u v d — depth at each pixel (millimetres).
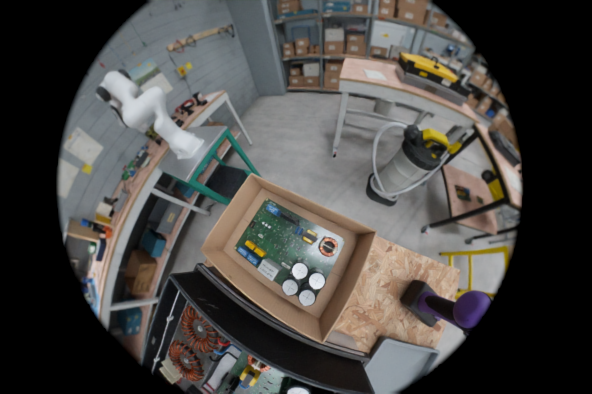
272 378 93
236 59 1526
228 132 700
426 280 181
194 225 1236
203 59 1090
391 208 986
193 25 724
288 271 254
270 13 1020
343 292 184
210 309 132
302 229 277
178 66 879
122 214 497
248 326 134
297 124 1706
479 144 1014
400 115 1528
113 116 522
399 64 569
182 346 101
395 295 189
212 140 624
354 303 203
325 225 292
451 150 424
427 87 478
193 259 1054
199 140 643
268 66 1755
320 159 1357
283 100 2129
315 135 1544
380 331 158
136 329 457
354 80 621
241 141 1742
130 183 633
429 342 101
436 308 98
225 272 210
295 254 270
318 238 278
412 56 469
